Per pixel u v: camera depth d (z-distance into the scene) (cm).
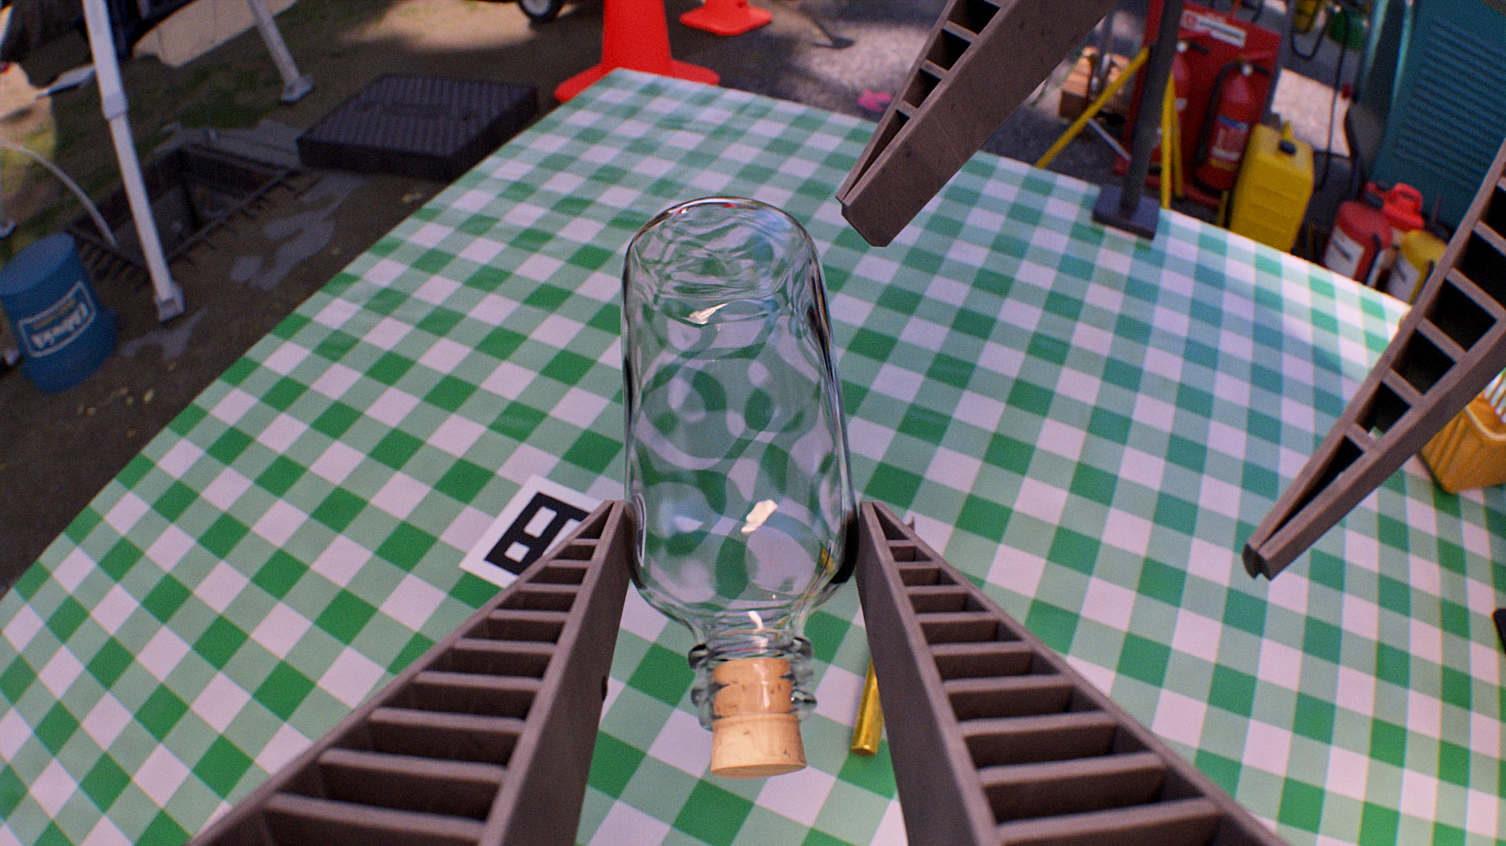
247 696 45.5
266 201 249.3
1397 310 72.1
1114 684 46.8
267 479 56.9
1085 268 73.9
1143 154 74.7
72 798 39.2
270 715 44.8
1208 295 72.0
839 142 87.9
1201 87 246.9
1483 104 183.3
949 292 71.0
